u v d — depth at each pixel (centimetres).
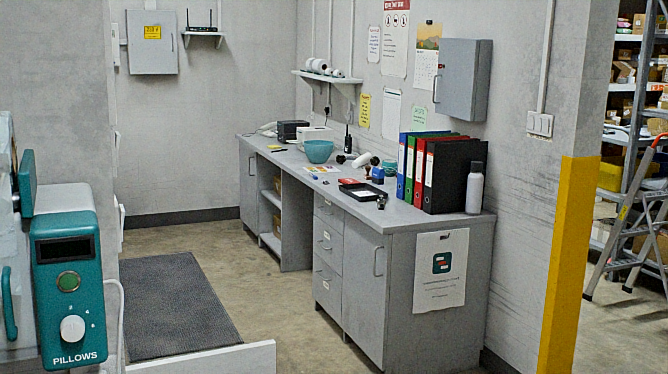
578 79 228.4
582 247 247.3
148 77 460.3
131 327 324.8
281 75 500.4
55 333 80.1
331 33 431.5
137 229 481.6
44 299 78.6
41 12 93.0
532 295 260.7
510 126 265.7
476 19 281.7
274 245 422.8
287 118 511.1
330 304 323.7
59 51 95.2
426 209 277.1
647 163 327.1
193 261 417.9
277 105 505.1
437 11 310.1
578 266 249.0
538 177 252.1
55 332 80.1
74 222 79.4
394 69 354.3
